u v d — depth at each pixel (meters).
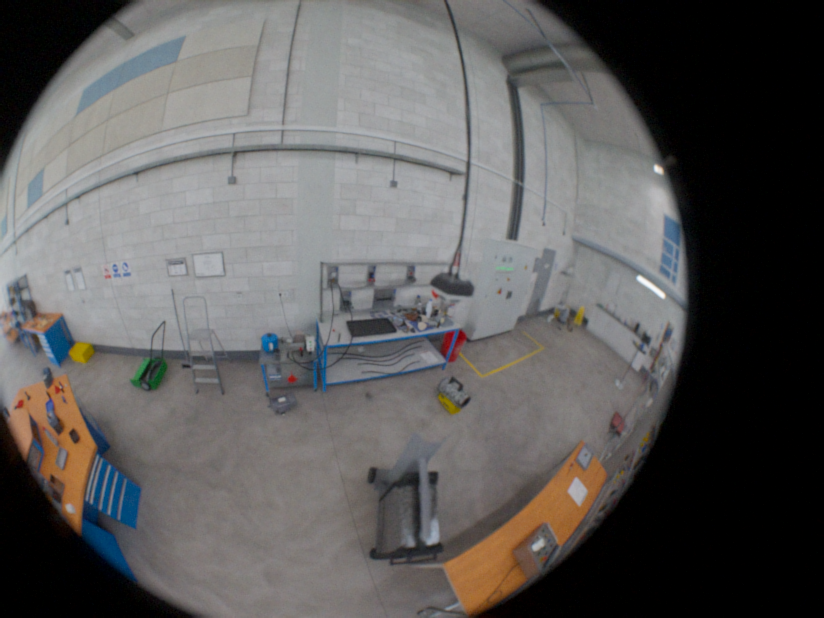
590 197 3.399
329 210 2.681
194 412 2.211
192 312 2.824
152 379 2.493
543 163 2.899
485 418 2.222
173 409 2.154
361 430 2.276
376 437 2.178
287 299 3.050
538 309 4.697
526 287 3.669
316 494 1.515
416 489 1.015
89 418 1.080
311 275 2.979
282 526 1.146
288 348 2.527
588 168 3.044
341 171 2.510
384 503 1.201
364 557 0.862
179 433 1.859
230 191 2.336
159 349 2.926
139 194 1.996
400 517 0.843
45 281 1.667
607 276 3.209
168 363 2.924
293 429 2.248
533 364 3.045
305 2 1.145
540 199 3.248
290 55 1.660
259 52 1.567
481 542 0.473
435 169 2.688
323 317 3.041
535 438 1.655
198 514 1.027
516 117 2.376
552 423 1.743
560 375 2.577
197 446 1.779
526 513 0.510
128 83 1.078
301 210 2.614
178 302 2.718
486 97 2.217
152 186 2.018
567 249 4.160
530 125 2.488
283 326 3.205
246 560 0.711
